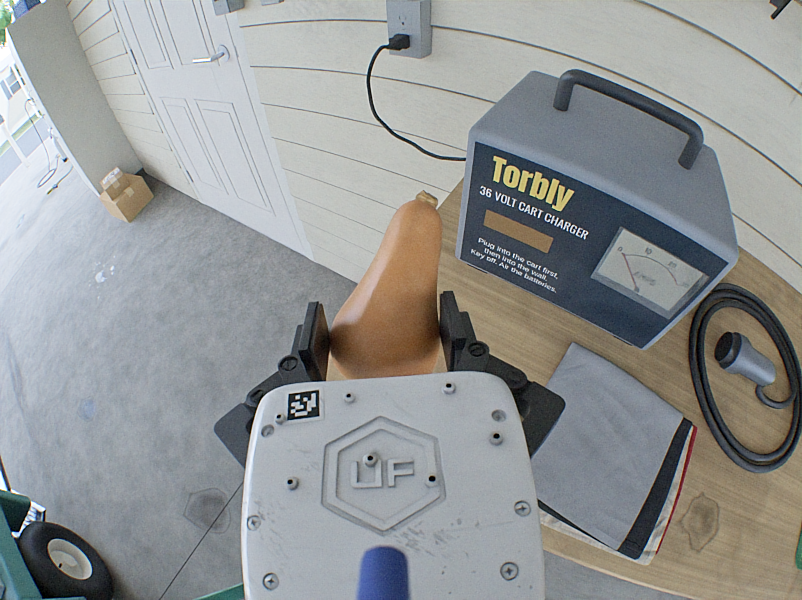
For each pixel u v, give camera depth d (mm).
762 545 184
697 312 359
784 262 376
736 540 202
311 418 116
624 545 228
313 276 1551
